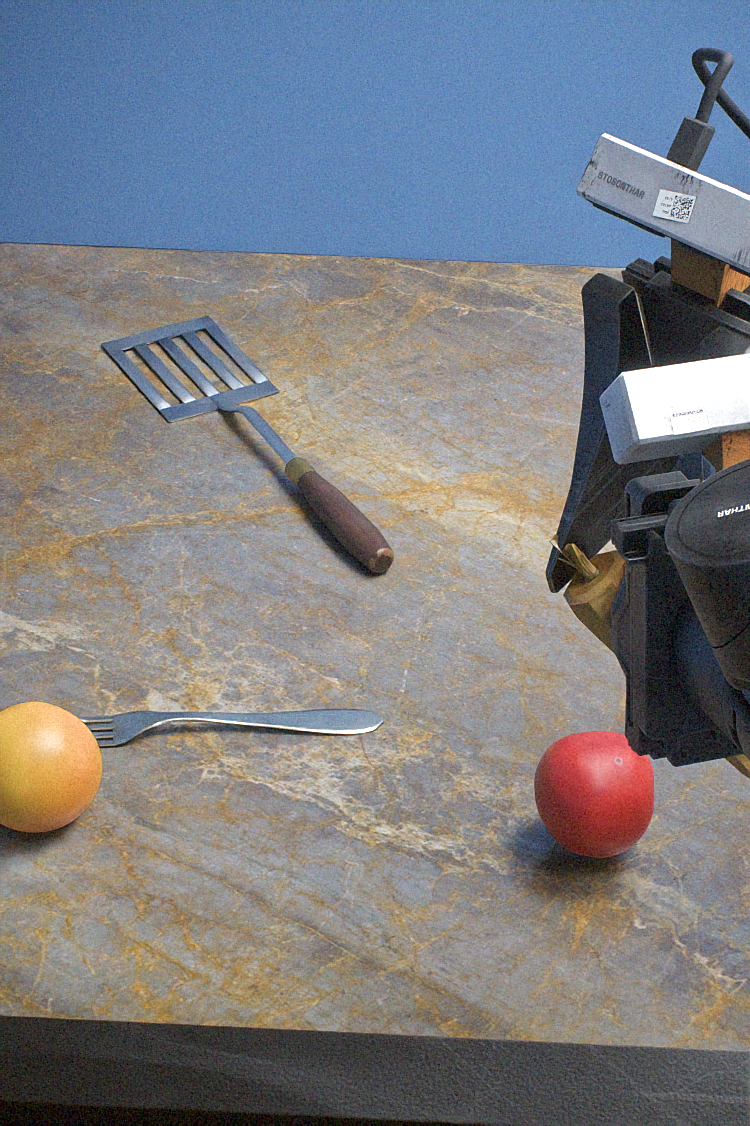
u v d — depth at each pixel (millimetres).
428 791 1446
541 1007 1321
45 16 1803
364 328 1820
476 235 1882
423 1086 289
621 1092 289
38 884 1382
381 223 1880
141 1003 1317
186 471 1681
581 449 1093
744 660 858
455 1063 291
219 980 1330
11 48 1817
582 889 1388
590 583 1094
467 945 1354
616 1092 289
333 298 1850
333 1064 291
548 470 1691
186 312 1831
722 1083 290
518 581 1597
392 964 1342
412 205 1871
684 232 1023
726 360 929
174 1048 292
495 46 1801
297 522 1640
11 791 1369
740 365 930
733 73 1805
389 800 1440
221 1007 1316
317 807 1434
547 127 1833
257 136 1846
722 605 847
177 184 1869
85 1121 285
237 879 1388
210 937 1354
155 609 1568
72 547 1614
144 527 1632
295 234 1887
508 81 1815
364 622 1563
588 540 1108
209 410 1733
